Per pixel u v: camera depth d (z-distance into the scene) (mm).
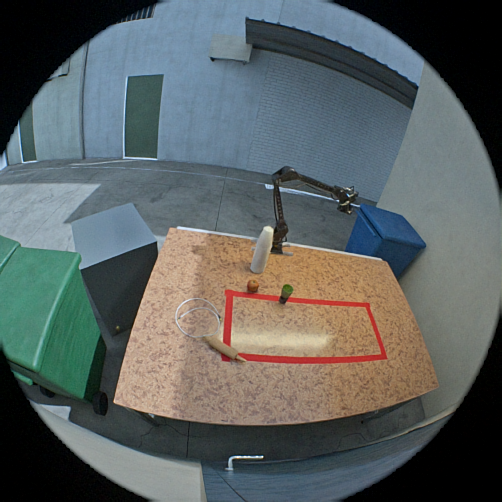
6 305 683
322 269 1591
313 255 1693
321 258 1685
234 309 1214
